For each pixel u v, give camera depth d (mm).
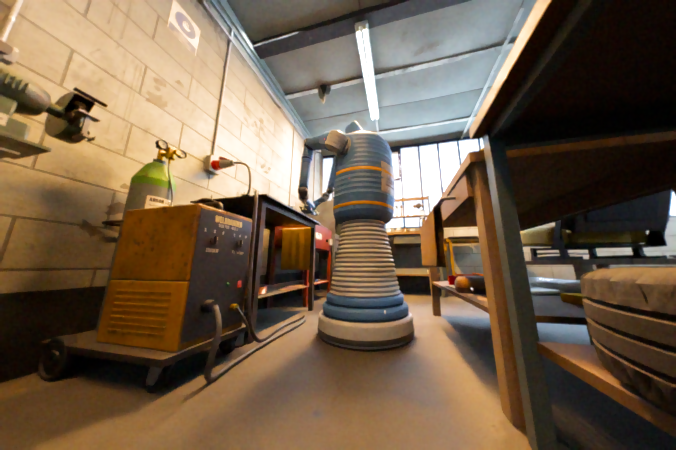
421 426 527
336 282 1214
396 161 3807
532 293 948
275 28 2006
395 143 3740
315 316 1663
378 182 1244
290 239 2163
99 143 995
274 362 874
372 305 1068
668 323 217
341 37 2079
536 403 454
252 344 1074
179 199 1353
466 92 2691
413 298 2564
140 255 805
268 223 2033
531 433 459
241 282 975
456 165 3527
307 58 2270
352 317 1046
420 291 3229
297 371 800
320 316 1197
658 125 505
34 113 707
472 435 499
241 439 488
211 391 673
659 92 473
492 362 873
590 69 418
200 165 1513
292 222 1986
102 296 980
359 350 997
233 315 918
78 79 938
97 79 999
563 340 1128
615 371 287
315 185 3718
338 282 1200
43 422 541
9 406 602
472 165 696
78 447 466
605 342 296
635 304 248
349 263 1192
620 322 266
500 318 578
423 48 2146
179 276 737
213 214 842
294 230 2170
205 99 1581
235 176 1843
